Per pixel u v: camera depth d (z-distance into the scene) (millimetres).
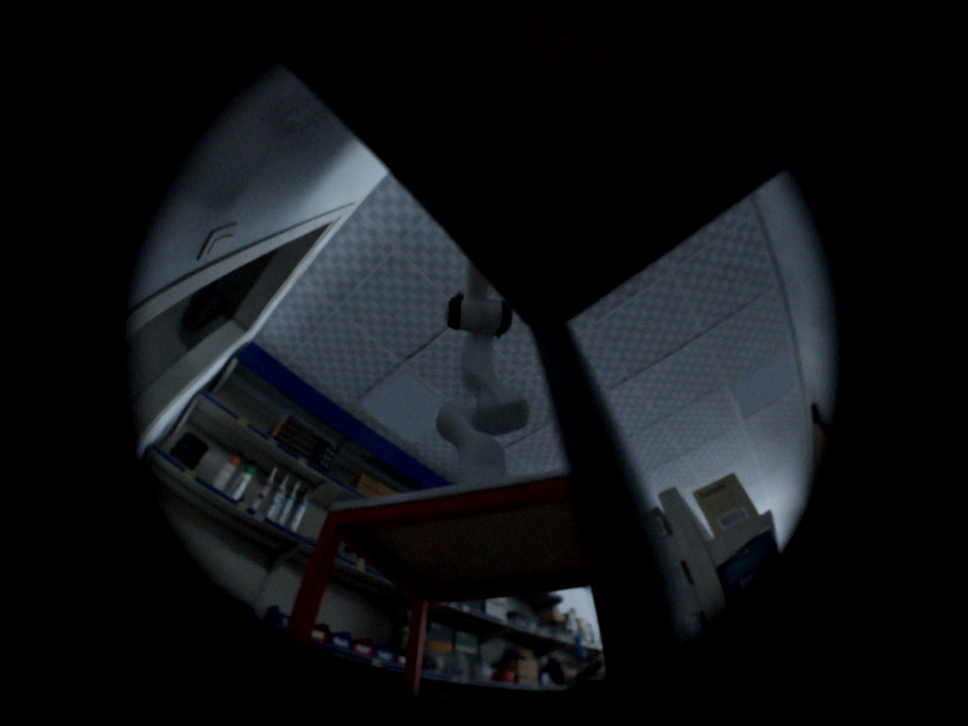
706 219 292
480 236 307
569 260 354
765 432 2670
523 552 555
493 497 433
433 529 512
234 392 2192
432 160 289
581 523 160
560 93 267
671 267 1861
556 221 331
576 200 319
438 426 823
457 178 310
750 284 1902
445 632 2253
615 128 281
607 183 309
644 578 122
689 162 294
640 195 314
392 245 1820
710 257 1819
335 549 447
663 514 1788
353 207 1624
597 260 353
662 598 112
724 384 2351
